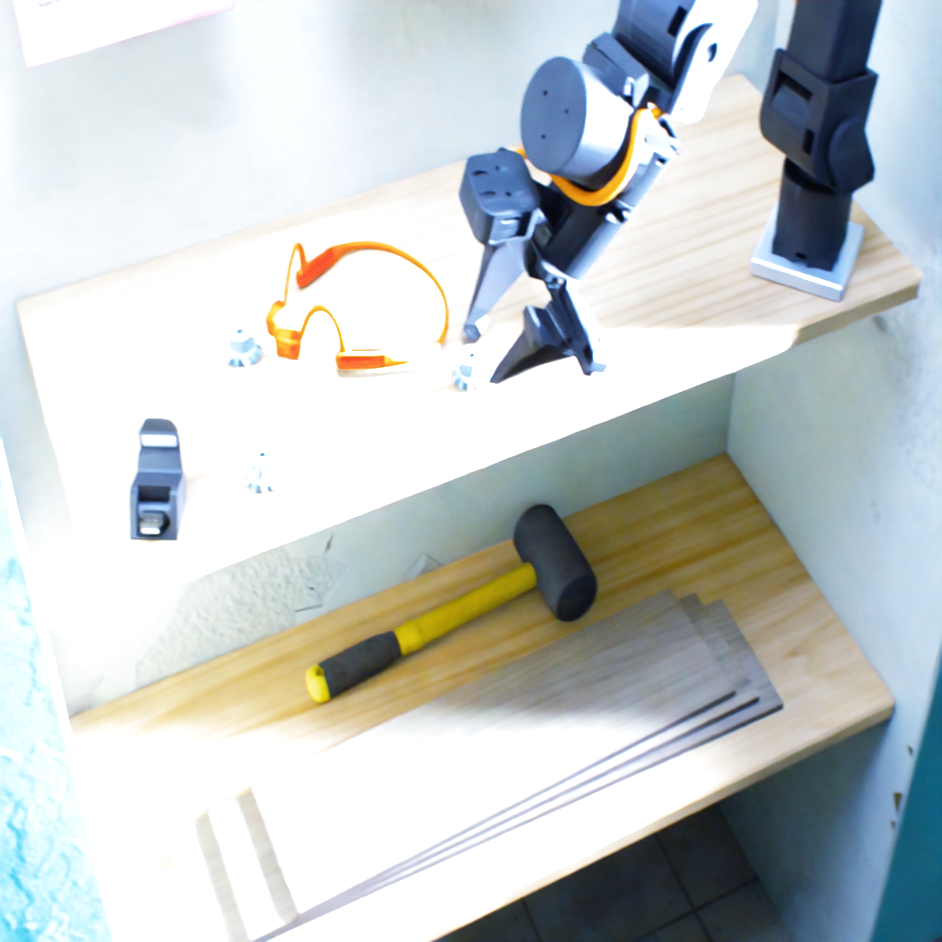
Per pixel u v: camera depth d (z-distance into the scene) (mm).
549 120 972
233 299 1215
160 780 1431
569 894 1882
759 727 1466
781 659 1519
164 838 1390
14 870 997
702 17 973
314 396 1139
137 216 1225
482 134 1334
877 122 1302
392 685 1502
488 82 1308
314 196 1290
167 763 1444
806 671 1509
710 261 1242
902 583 1428
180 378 1153
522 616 1559
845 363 1437
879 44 1274
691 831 1940
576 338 1051
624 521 1645
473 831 1373
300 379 1151
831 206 1179
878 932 1645
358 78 1249
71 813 992
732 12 990
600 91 962
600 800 1413
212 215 1256
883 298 1217
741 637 1527
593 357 1037
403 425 1117
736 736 1459
